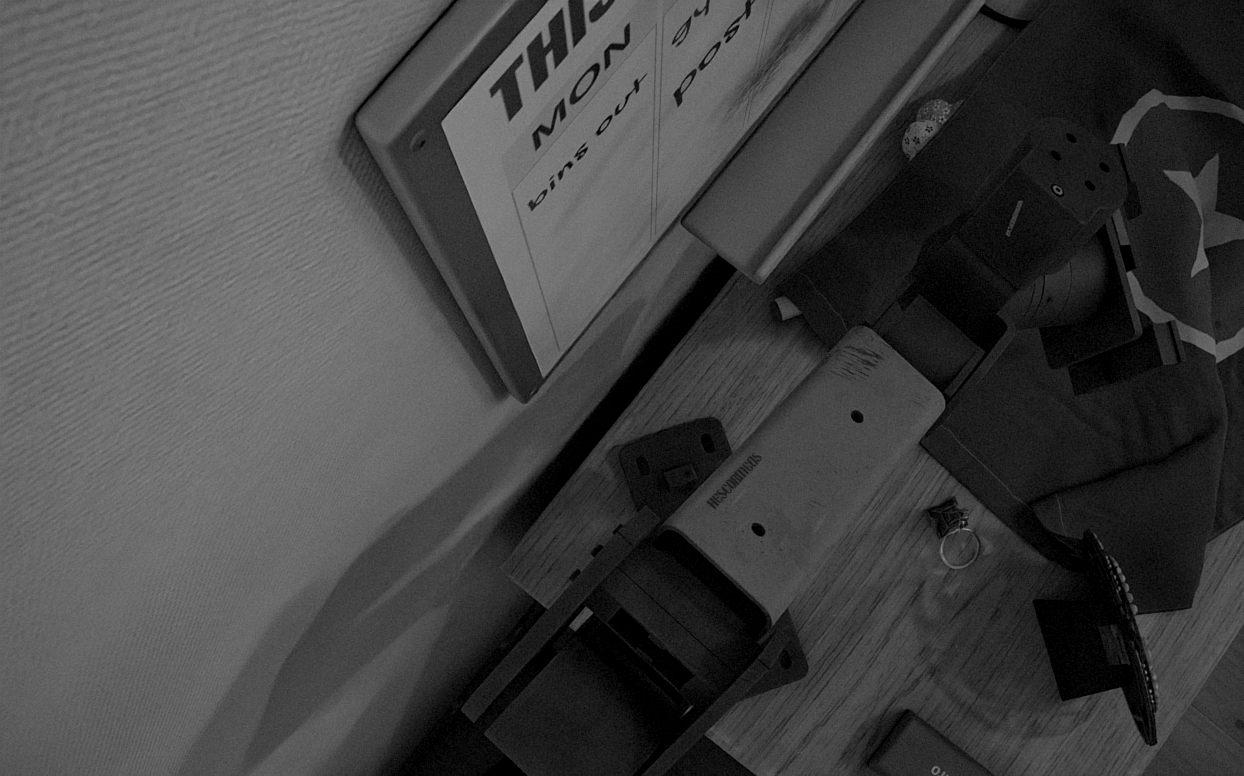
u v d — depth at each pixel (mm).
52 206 209
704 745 1700
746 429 917
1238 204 916
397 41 281
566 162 411
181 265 263
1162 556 884
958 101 926
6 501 261
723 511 532
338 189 307
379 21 267
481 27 288
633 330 855
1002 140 909
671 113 486
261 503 417
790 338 928
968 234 654
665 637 502
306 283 329
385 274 376
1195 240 911
